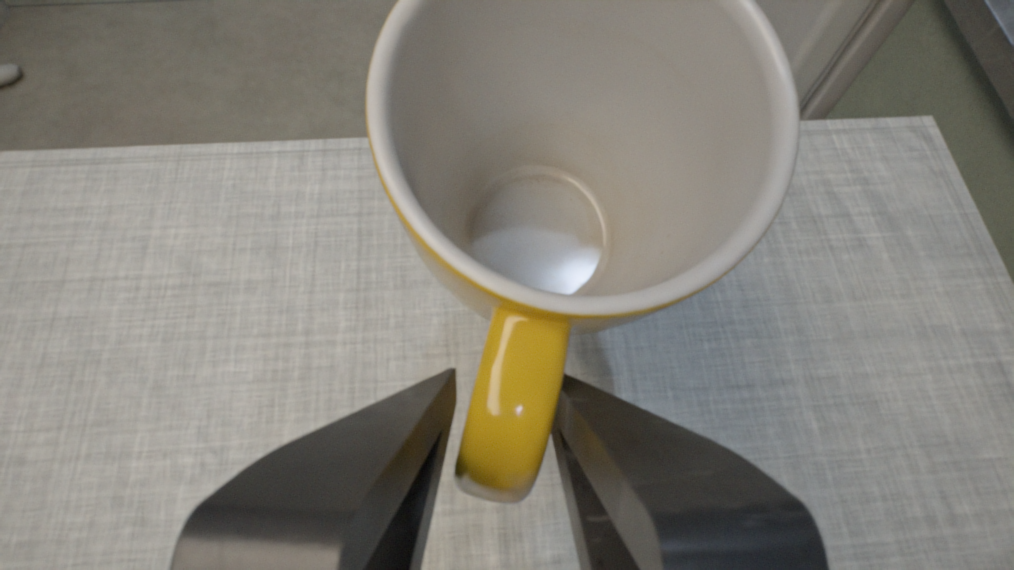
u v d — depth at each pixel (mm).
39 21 1586
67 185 312
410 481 99
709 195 152
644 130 181
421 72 139
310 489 76
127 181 315
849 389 281
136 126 1452
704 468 82
